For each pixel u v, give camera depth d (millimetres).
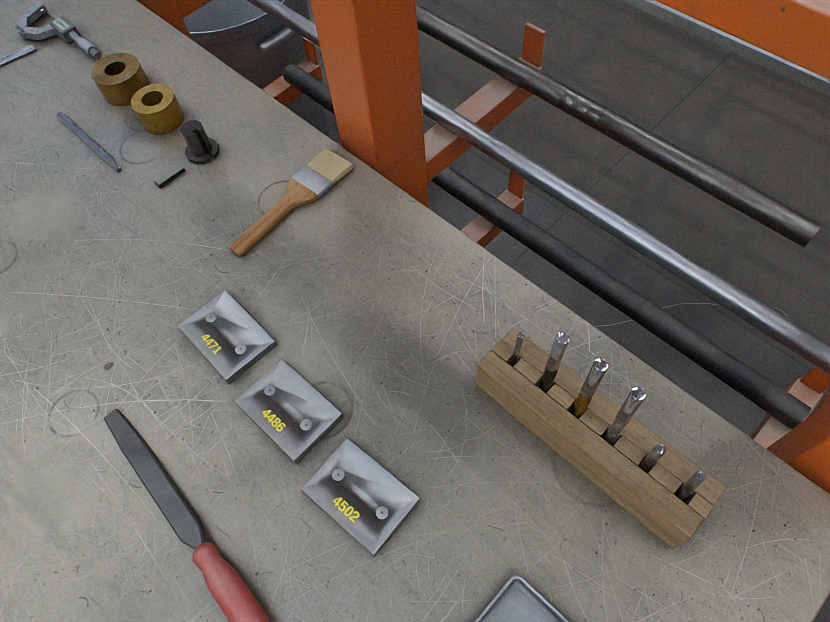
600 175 2003
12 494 661
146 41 1031
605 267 1828
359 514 620
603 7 2423
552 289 1800
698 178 944
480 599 587
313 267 786
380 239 803
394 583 598
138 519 641
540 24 2392
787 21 405
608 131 1008
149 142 913
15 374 733
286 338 738
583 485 634
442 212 1962
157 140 914
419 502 634
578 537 609
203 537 618
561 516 620
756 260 1812
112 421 690
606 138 2081
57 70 1006
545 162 2043
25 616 601
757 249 1831
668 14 610
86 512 648
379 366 713
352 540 619
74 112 954
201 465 666
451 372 704
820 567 585
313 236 811
